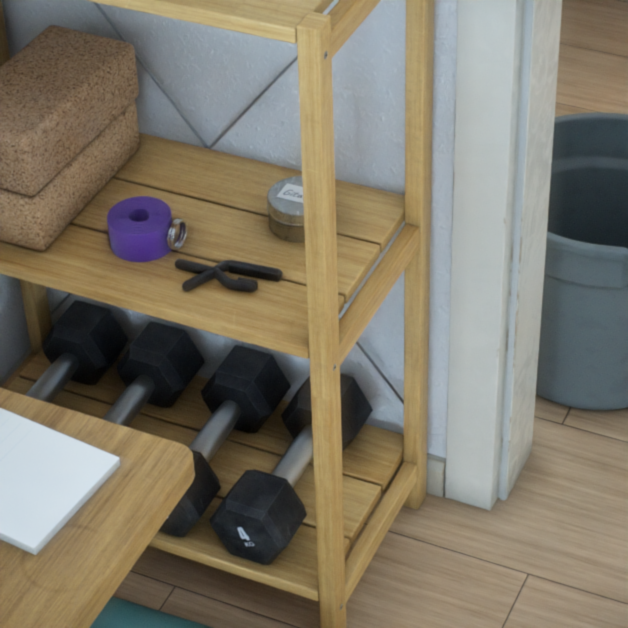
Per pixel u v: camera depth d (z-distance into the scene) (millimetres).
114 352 2323
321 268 1737
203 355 2362
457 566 2212
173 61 2073
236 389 2213
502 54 1853
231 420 2210
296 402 2190
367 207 2001
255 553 2075
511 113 1897
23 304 2380
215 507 2166
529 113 1920
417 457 2229
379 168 2037
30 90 1936
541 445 2377
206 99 2086
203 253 1943
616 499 2294
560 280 2296
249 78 2039
